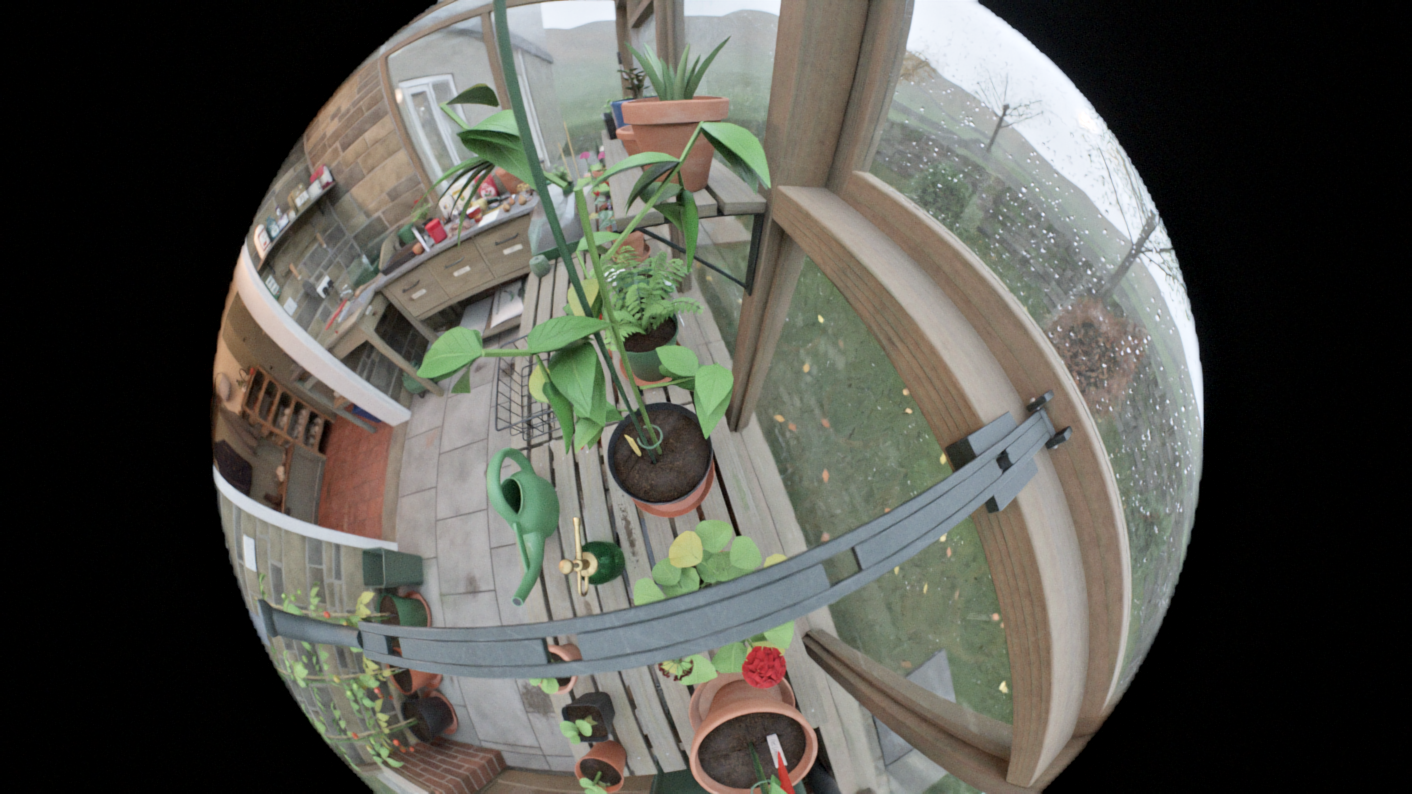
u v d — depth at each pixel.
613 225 0.247
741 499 0.546
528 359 0.693
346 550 0.697
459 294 1.269
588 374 0.133
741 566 0.313
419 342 1.672
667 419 0.463
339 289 0.783
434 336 1.414
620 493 0.545
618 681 0.386
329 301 0.713
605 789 0.222
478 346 0.092
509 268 1.292
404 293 1.042
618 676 0.391
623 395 0.248
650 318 0.554
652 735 0.338
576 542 0.377
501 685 0.850
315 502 1.021
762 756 0.228
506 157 0.078
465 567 1.102
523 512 0.420
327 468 1.223
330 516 1.052
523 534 0.429
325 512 1.053
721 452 0.588
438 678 0.780
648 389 0.652
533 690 0.868
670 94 0.162
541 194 0.089
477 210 0.958
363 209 0.704
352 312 0.792
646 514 0.530
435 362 0.089
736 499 0.546
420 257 0.931
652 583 0.300
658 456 0.435
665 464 0.430
